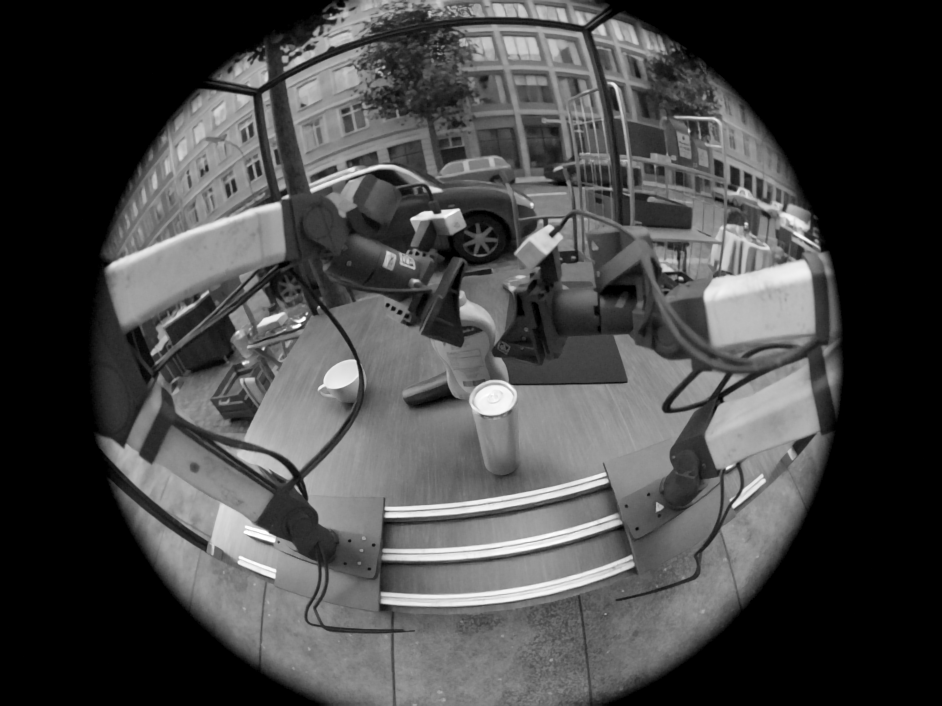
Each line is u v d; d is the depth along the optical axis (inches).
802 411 3.68
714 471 7.81
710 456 7.94
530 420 20.07
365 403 24.29
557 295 12.55
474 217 116.88
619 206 33.98
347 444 20.82
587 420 18.97
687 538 9.27
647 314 8.53
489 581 11.59
